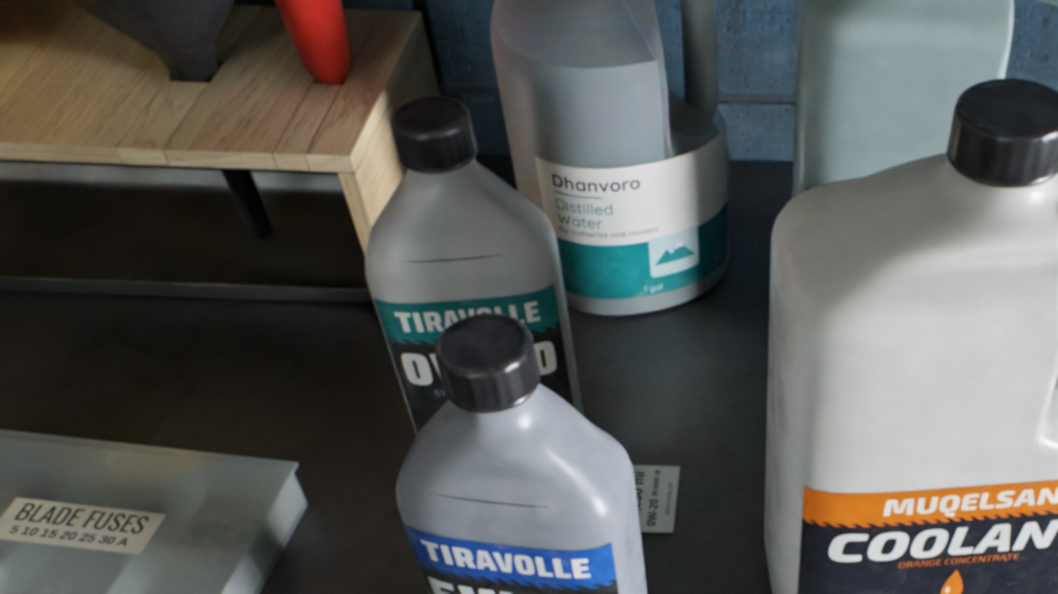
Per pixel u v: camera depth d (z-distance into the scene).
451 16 0.869
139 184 0.913
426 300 0.595
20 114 0.732
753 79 0.897
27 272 0.840
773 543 0.602
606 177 0.719
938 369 0.468
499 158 0.951
